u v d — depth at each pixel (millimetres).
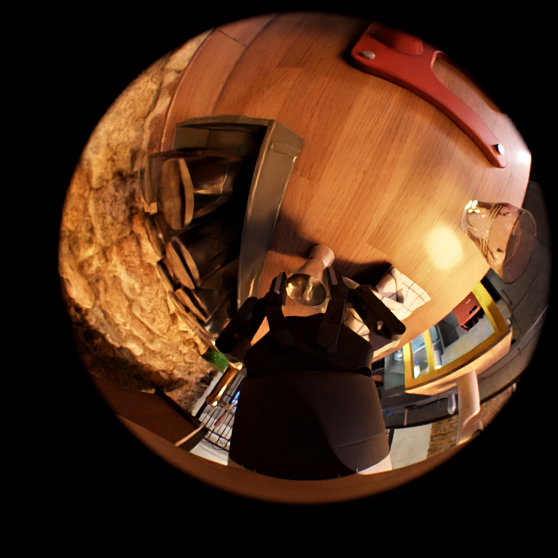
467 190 104
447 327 955
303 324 99
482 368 183
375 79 77
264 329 394
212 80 86
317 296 172
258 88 115
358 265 209
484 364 172
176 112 88
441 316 199
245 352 87
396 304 155
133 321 189
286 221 212
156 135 103
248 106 135
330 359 72
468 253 137
